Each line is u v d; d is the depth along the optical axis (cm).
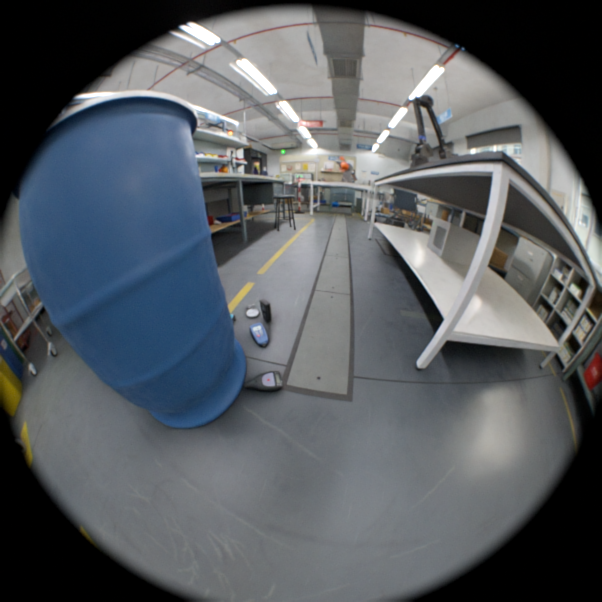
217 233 237.8
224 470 31.5
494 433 26.7
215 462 32.9
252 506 24.2
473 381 46.9
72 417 22.3
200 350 32.4
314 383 54.8
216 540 13.3
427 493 21.4
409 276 118.5
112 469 18.0
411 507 19.5
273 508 24.3
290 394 51.9
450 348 62.5
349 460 34.8
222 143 153.1
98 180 6.8
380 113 193.4
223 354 41.0
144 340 20.9
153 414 38.2
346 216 360.6
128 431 32.1
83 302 11.3
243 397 50.4
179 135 14.1
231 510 22.2
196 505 21.0
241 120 255.2
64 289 8.5
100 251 11.3
